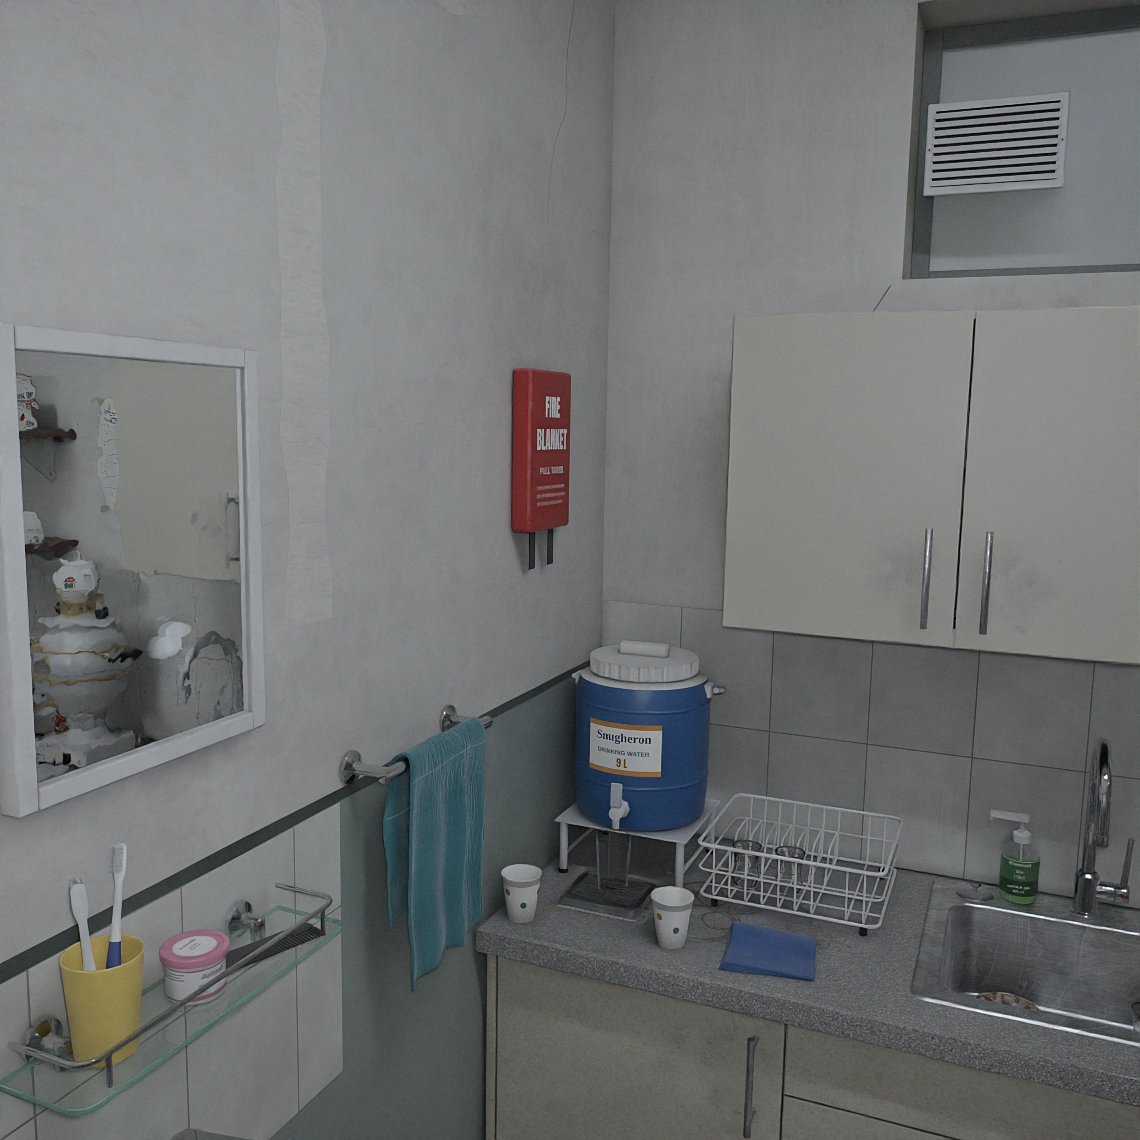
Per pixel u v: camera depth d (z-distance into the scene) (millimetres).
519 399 1852
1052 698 2000
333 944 1469
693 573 2256
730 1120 1754
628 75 2186
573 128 2029
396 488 1541
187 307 1136
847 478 1821
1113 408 1651
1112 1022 1906
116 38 1026
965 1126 1603
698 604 2260
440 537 1668
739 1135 1751
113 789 1087
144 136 1066
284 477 1305
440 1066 1791
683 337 2205
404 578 1578
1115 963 1901
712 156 2138
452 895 1592
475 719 1660
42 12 949
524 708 2005
